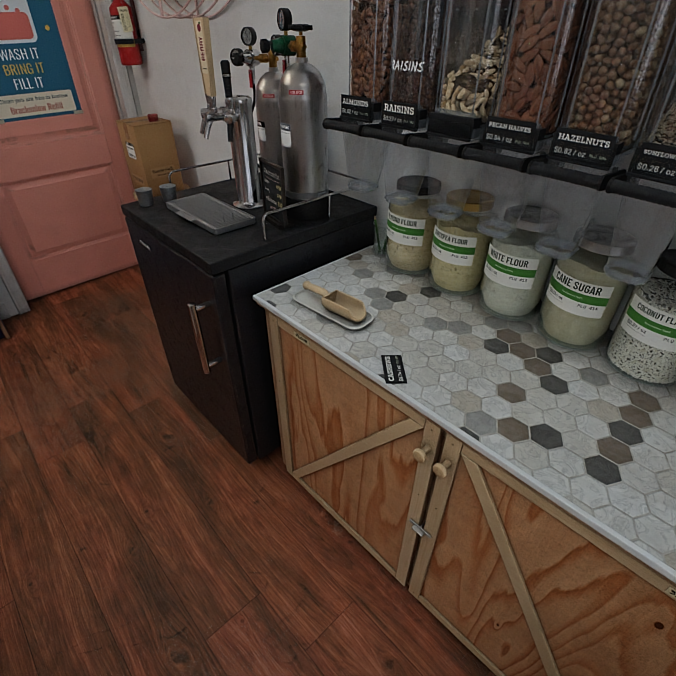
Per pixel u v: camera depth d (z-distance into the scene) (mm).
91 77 2309
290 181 1227
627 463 704
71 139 2375
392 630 1181
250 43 1321
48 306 2545
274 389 1376
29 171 2302
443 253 1096
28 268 2506
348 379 998
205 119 1177
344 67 1282
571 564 715
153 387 1979
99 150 2499
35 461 1630
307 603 1237
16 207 2334
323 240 1293
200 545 1375
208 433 1759
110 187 2634
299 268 1274
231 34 1599
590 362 921
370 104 892
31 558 1325
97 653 1121
